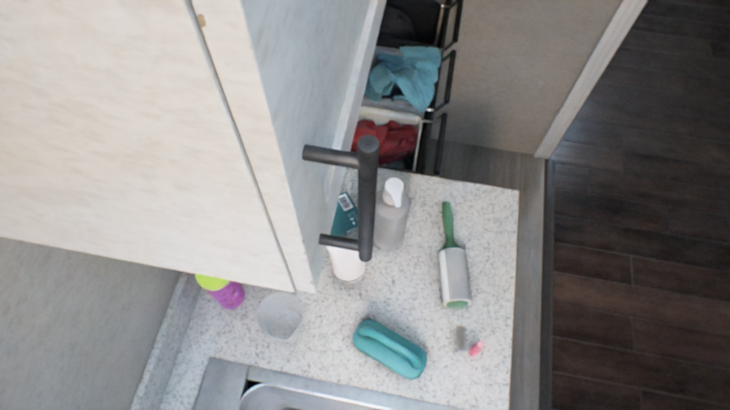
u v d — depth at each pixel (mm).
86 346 662
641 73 2425
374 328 869
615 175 2159
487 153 2214
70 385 641
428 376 911
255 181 272
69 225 396
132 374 800
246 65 186
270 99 209
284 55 219
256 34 180
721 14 2609
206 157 252
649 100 2348
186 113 219
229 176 265
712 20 2589
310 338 944
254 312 968
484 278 998
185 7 164
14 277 514
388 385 904
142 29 177
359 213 338
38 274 549
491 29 1655
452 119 2105
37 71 213
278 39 206
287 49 222
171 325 878
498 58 1759
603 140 2244
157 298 842
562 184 2139
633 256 1985
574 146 2229
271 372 913
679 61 2460
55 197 345
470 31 1679
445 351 932
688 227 2042
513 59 1750
